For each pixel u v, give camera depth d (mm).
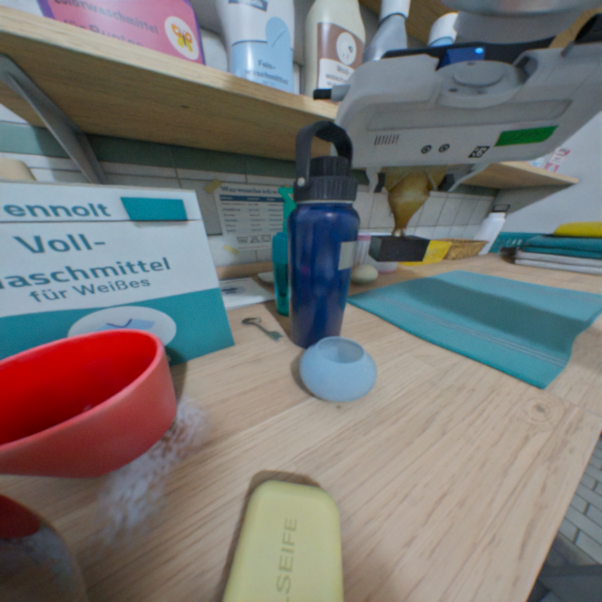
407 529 113
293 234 187
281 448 152
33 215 128
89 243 148
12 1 264
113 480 134
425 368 232
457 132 169
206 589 95
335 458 146
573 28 481
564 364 231
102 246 153
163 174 418
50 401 151
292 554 91
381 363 240
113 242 155
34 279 142
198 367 235
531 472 137
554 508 120
